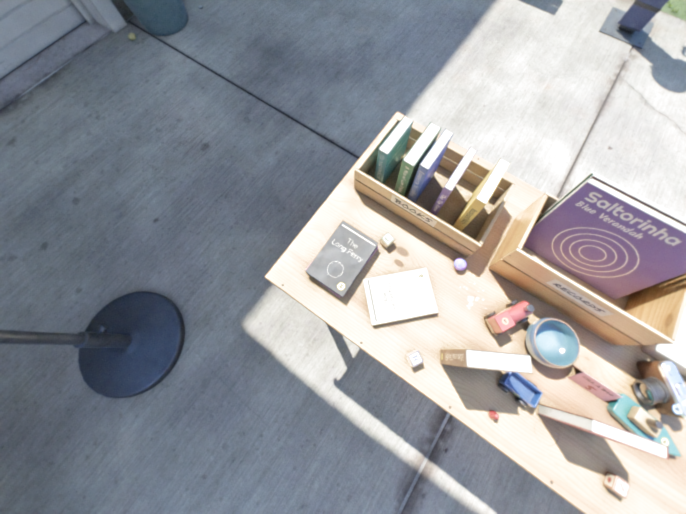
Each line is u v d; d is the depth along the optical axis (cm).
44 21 224.1
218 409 149.3
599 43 241.3
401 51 235.8
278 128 208.9
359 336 92.7
